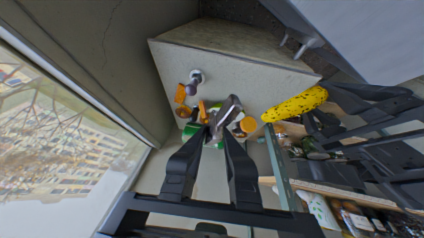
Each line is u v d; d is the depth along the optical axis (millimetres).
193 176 106
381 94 117
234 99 89
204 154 649
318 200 388
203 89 362
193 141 105
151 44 265
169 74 335
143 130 424
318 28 266
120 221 60
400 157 107
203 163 614
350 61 311
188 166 79
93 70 208
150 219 438
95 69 211
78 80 194
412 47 263
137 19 280
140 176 530
